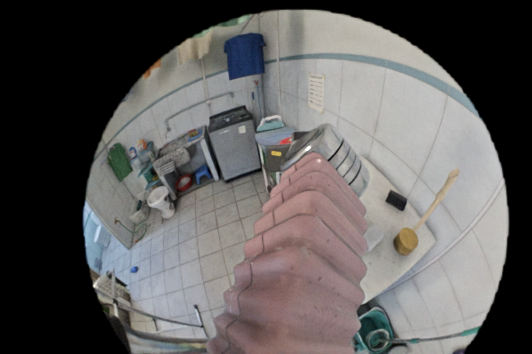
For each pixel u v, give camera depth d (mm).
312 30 454
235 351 50
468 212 317
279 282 62
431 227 529
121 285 471
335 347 58
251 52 995
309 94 976
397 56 253
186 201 2103
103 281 329
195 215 1945
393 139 567
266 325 51
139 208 1839
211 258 1609
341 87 668
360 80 524
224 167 2034
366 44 315
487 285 206
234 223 1863
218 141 1701
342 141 145
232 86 1613
